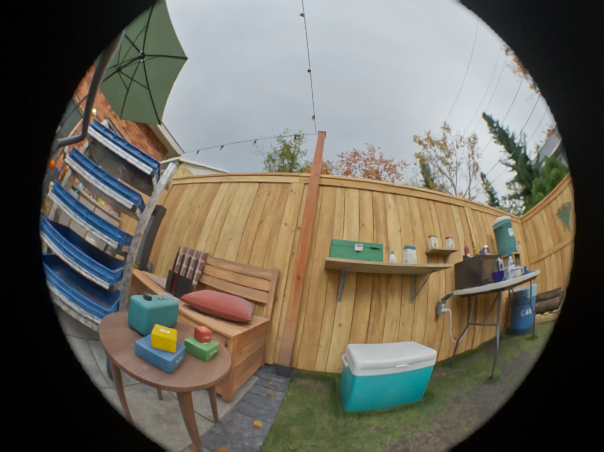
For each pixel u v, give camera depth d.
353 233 1.328
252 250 1.334
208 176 1.791
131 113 0.860
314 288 1.161
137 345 0.119
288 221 1.408
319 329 1.018
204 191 1.713
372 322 0.999
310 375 0.811
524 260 0.775
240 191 1.639
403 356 0.539
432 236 1.127
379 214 1.384
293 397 0.534
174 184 1.886
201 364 0.223
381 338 0.929
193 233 1.464
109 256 0.398
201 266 1.197
